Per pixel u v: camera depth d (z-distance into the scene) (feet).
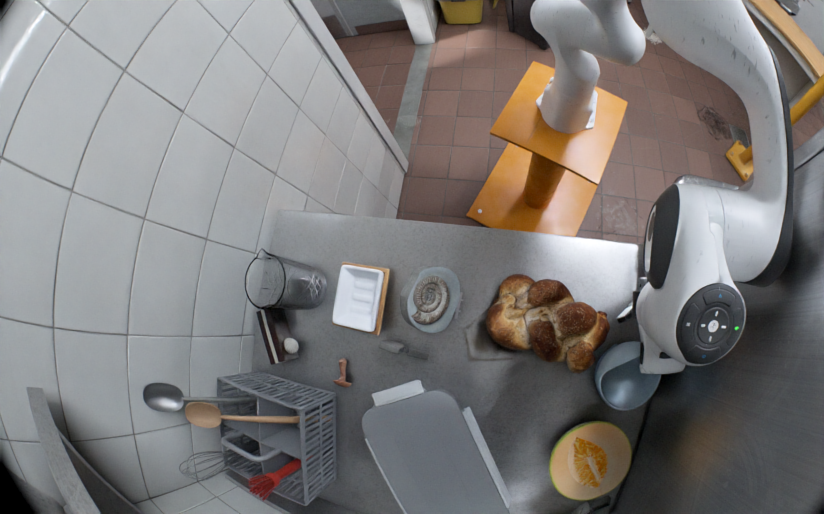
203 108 1.421
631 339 1.495
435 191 5.180
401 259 1.912
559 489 1.148
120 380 0.899
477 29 5.978
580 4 1.397
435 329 1.586
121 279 1.001
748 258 0.548
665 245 0.722
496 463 1.476
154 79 1.013
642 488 1.007
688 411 0.945
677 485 0.739
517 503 1.361
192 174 1.448
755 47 0.338
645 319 0.902
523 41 5.643
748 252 0.545
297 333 1.939
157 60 0.985
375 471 1.596
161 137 1.173
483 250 1.820
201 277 1.591
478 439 1.357
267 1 1.621
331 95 2.813
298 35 2.097
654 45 4.996
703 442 0.727
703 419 0.803
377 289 1.728
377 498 1.535
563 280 1.677
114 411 0.793
